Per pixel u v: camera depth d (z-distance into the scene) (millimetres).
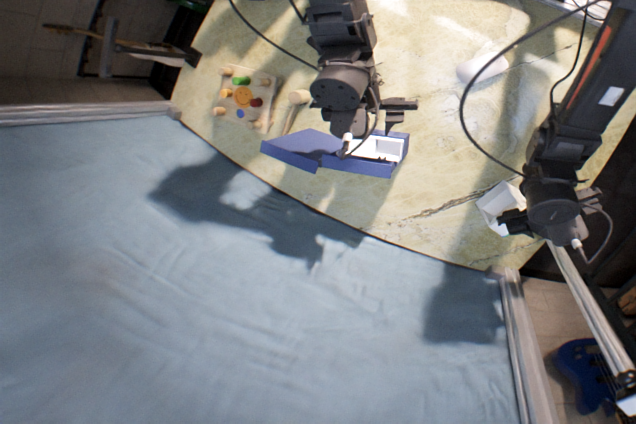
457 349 263
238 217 434
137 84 1156
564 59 647
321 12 315
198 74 652
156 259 181
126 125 429
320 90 314
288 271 349
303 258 409
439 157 626
